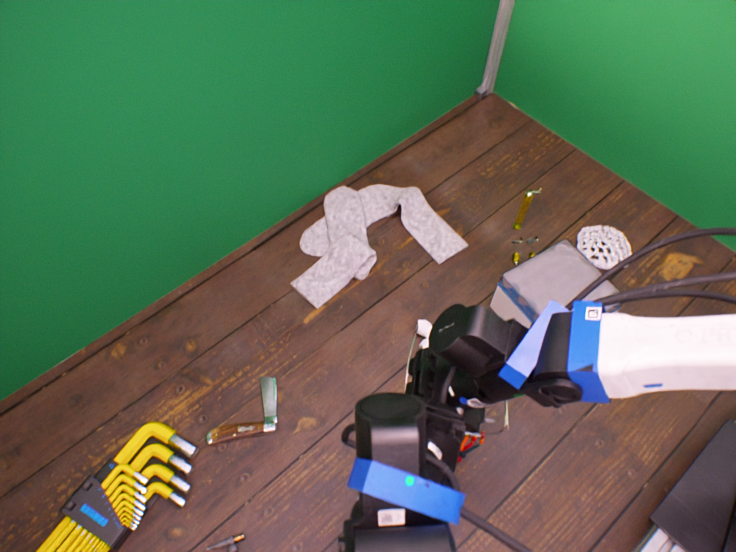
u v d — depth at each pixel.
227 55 0.762
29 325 0.827
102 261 0.843
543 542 0.798
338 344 0.949
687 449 0.871
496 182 1.146
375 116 1.076
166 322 0.963
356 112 1.029
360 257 1.000
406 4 0.939
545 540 0.799
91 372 0.913
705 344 0.494
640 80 1.018
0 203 0.678
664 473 0.852
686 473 0.806
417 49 1.035
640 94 1.032
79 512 0.769
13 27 0.571
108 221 0.803
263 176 0.966
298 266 1.028
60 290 0.824
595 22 1.020
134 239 0.858
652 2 0.931
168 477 0.811
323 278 1.007
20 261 0.748
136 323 0.960
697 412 0.903
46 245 0.759
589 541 0.800
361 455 0.480
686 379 0.516
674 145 1.038
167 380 0.909
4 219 0.695
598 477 0.846
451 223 1.089
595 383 0.547
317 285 0.999
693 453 0.869
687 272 1.042
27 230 0.726
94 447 0.851
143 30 0.663
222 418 0.878
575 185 1.147
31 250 0.748
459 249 1.047
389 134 1.148
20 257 0.744
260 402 0.893
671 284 0.532
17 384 0.886
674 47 0.944
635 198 1.132
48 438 0.857
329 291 0.993
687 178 1.056
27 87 0.616
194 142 0.818
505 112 1.254
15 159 0.657
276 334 0.956
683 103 0.984
